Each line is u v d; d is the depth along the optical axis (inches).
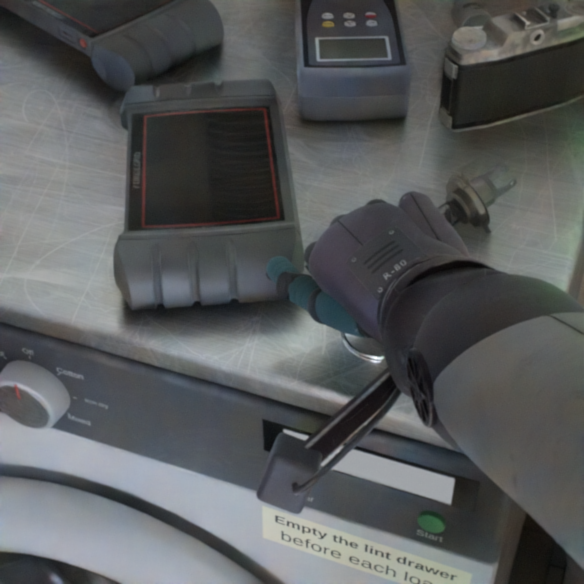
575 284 35.69
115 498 32.75
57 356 27.92
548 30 31.43
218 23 35.62
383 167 31.48
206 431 27.67
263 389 25.75
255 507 29.51
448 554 27.59
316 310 23.24
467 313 15.88
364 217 22.75
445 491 25.57
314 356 25.92
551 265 28.20
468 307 15.96
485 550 26.61
